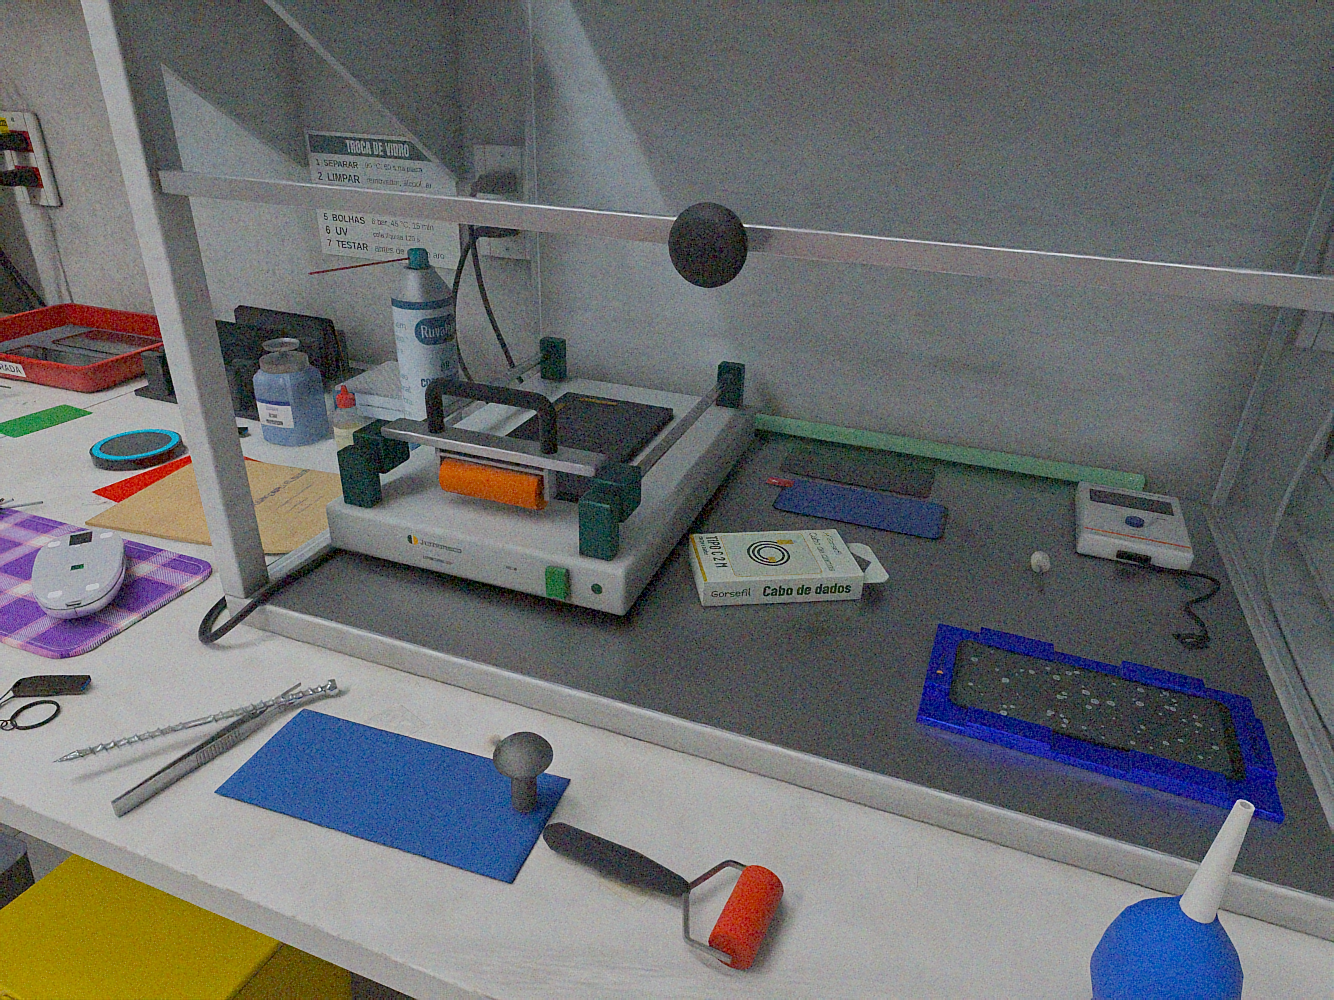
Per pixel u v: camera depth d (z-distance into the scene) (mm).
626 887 428
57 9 1083
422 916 410
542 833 456
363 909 412
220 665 572
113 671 563
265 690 551
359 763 494
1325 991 390
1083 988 387
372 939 398
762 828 463
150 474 822
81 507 761
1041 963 398
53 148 1182
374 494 626
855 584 613
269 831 452
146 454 834
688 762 505
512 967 388
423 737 517
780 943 403
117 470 826
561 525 613
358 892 420
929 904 424
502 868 433
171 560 679
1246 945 409
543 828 458
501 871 431
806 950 400
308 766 490
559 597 580
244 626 611
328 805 465
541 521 617
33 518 732
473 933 403
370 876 429
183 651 584
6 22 1120
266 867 432
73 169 1185
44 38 1109
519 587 597
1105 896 431
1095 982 349
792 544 646
